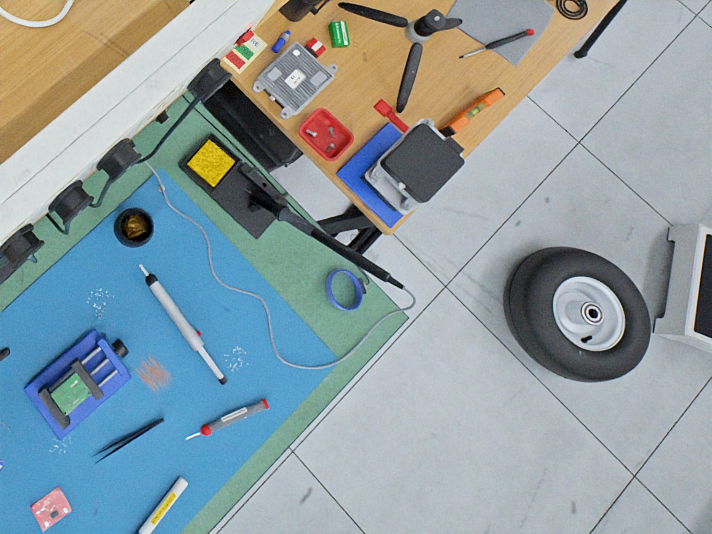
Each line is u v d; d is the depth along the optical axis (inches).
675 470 65.83
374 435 66.53
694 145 75.58
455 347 69.03
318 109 45.13
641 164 74.89
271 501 64.75
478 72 46.76
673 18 80.20
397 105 45.59
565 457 66.09
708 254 68.25
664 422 67.10
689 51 78.96
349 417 67.00
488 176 74.34
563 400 67.62
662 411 67.40
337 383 40.37
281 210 39.97
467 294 70.59
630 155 75.18
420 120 42.11
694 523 64.49
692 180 74.40
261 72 46.62
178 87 24.23
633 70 78.19
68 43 27.43
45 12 27.83
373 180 40.96
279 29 47.59
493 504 64.83
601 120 76.36
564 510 64.73
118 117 23.27
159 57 23.94
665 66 78.37
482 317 69.92
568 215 73.14
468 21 47.86
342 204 73.29
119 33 27.58
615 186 74.13
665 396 67.81
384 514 64.50
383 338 41.15
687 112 76.73
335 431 66.61
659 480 65.56
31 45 27.39
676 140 75.74
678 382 68.21
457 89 46.37
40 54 27.28
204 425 39.25
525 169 74.61
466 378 68.16
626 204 73.55
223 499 38.50
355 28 47.66
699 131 76.07
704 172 74.68
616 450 66.31
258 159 73.15
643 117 76.51
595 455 66.17
